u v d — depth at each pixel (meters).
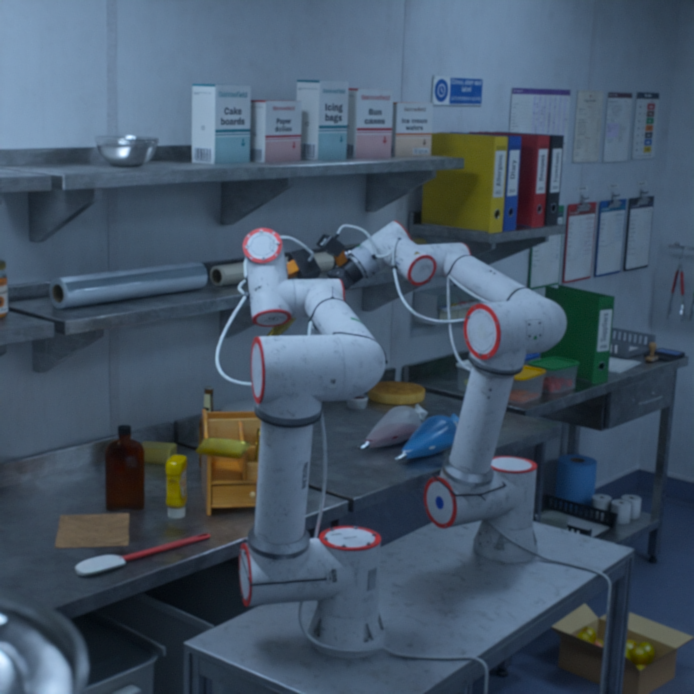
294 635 2.304
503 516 2.688
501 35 4.375
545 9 4.563
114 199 3.172
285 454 2.069
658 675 3.931
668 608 4.561
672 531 5.364
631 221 5.343
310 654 2.230
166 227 3.327
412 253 2.755
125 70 3.131
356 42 3.789
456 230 4.012
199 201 3.403
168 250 3.346
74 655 0.234
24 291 2.988
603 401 4.429
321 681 2.131
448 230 4.033
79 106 3.042
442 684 2.155
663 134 5.460
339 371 2.015
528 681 3.963
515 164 4.004
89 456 3.227
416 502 3.337
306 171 3.280
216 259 3.490
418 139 3.811
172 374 3.436
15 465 3.051
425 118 3.817
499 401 2.506
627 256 5.369
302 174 3.270
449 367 4.427
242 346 3.633
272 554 2.140
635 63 5.155
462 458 2.569
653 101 5.324
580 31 4.778
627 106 5.155
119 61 3.112
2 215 2.927
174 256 3.367
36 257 3.021
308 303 2.375
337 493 3.074
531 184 4.125
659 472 4.905
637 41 5.136
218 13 3.338
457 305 4.247
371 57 3.855
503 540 2.693
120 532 2.757
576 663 4.012
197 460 3.298
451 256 2.791
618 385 4.396
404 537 2.820
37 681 0.226
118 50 3.104
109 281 2.960
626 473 5.747
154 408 3.406
